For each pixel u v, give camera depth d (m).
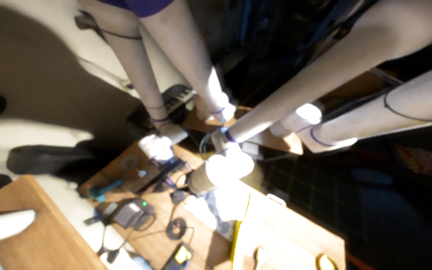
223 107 0.521
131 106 0.929
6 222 0.247
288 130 0.691
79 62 0.573
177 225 0.459
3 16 0.380
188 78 0.313
